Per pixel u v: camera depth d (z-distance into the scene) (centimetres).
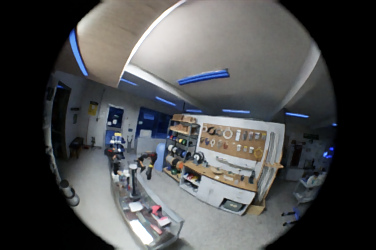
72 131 101.2
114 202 72.2
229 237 39.1
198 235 54.0
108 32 15.3
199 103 336.9
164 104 496.7
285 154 229.5
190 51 97.2
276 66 65.4
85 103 174.7
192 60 116.3
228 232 52.2
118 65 50.6
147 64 134.4
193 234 56.4
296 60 31.9
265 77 98.7
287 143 234.6
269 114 245.8
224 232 54.4
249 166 152.2
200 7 31.0
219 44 74.9
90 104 196.2
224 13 32.4
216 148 219.5
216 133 221.5
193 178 195.5
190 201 150.1
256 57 71.8
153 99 414.6
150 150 410.4
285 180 162.1
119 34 20.4
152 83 176.7
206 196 147.1
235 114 401.9
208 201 140.4
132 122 375.0
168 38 75.6
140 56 109.4
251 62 84.4
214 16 39.0
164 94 311.8
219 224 77.5
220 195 130.6
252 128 174.4
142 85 244.0
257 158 150.3
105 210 40.4
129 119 360.9
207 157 231.9
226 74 124.0
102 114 249.4
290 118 202.8
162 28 59.0
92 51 22.1
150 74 165.2
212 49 86.2
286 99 103.6
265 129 153.4
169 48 94.2
